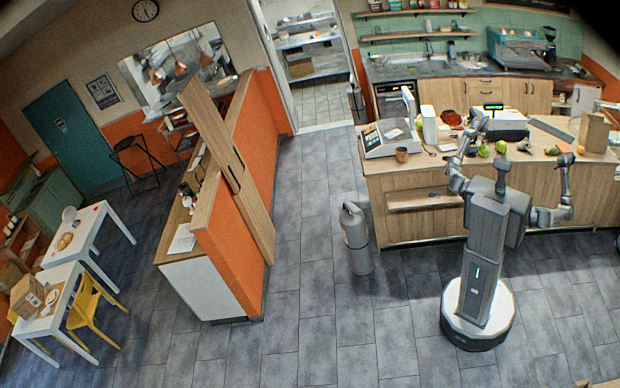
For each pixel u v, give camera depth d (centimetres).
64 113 417.7
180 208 298.8
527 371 237.4
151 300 382.4
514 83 313.5
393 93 361.8
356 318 303.7
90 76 379.4
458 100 351.1
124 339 364.8
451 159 242.1
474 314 235.3
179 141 463.9
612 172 210.5
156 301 379.3
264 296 337.5
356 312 306.7
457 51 340.9
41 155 480.2
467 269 208.1
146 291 392.3
